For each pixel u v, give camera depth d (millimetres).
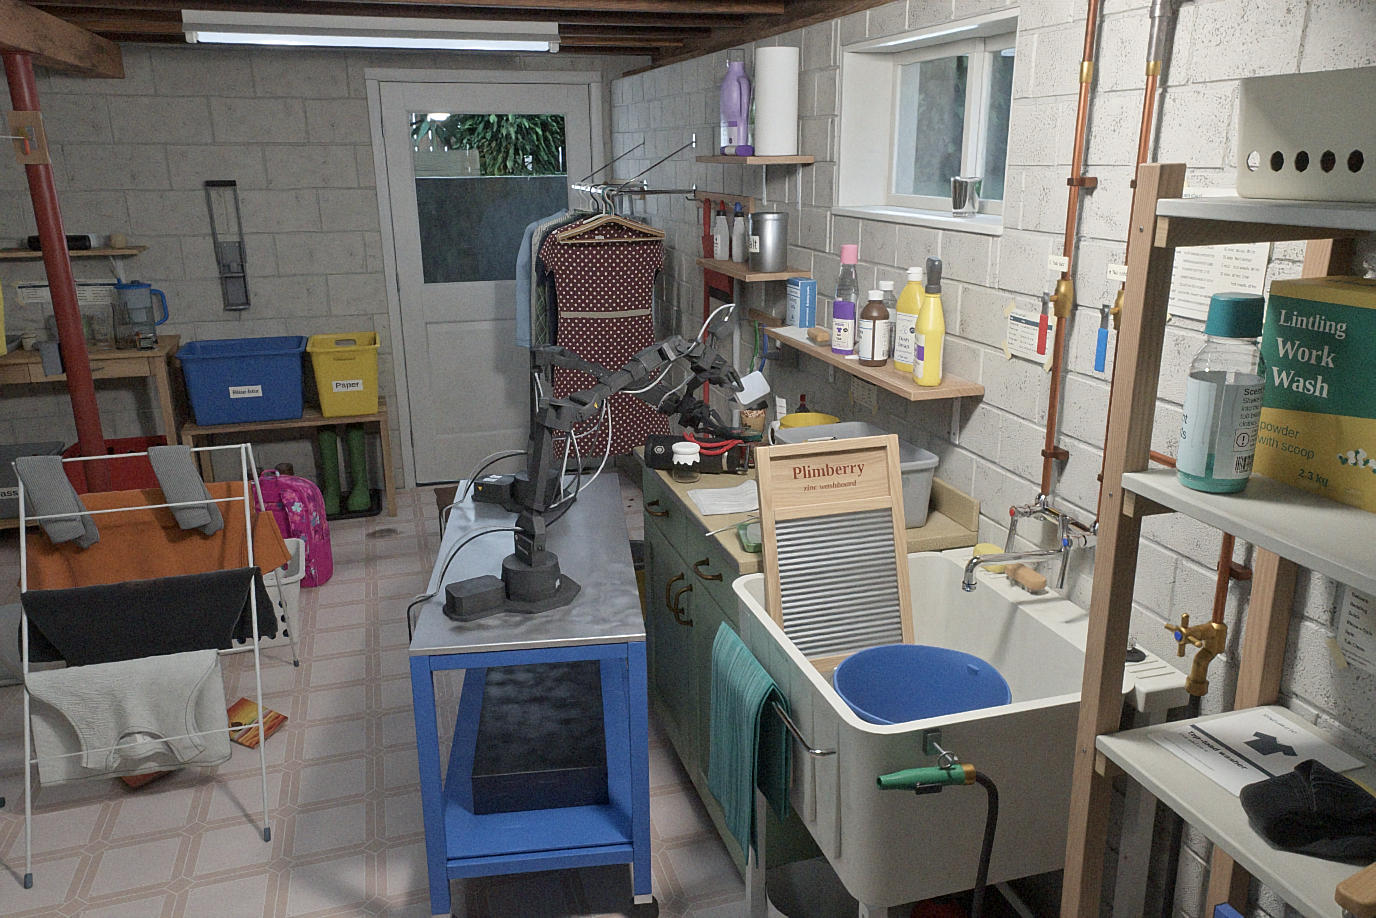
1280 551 1115
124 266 4783
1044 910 2164
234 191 4778
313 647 3696
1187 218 1242
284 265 4971
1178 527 1693
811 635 2100
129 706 2666
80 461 4601
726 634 1952
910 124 2805
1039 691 1895
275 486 4091
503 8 3689
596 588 2373
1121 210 1753
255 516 2965
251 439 5138
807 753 1618
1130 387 1316
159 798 2858
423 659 2105
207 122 4723
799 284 2824
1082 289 1866
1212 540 1627
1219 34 1530
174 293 4868
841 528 2119
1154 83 1615
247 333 5003
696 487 2574
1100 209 1802
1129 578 1392
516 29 3706
